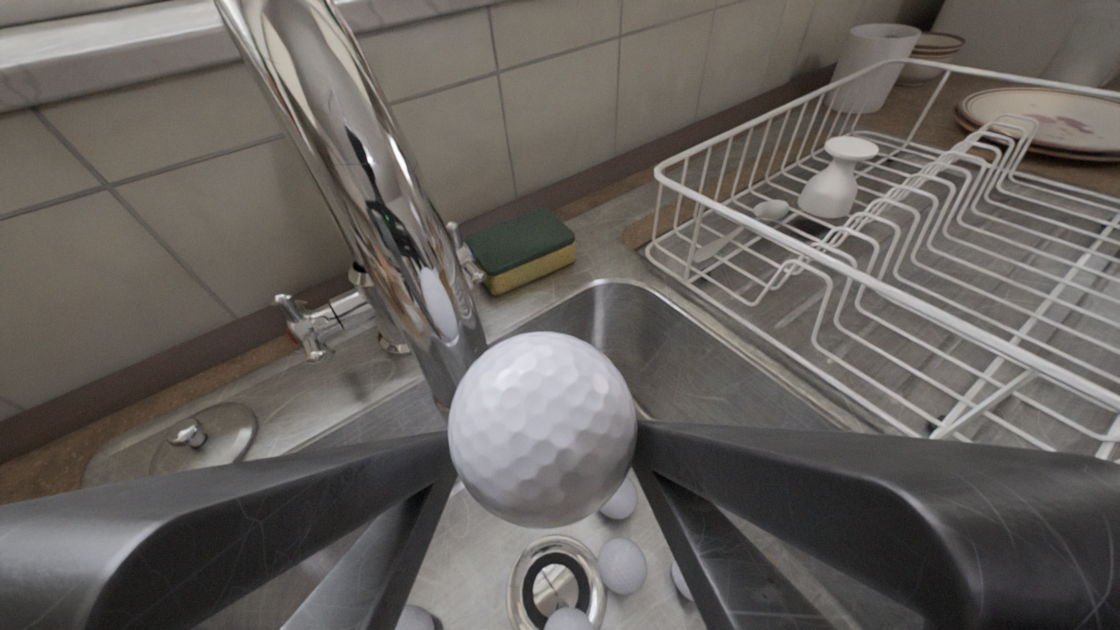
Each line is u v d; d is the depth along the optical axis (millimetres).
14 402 298
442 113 357
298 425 295
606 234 427
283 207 327
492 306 365
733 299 355
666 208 455
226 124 277
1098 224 385
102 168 255
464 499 416
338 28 84
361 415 300
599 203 474
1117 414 257
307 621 59
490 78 364
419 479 77
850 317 331
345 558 69
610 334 426
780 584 61
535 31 363
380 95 89
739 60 544
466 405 78
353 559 69
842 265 233
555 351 80
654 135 532
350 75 83
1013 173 431
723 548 67
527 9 349
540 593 352
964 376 286
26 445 299
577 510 75
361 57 87
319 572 359
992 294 333
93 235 271
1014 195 404
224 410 301
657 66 468
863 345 311
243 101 276
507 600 351
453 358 115
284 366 334
